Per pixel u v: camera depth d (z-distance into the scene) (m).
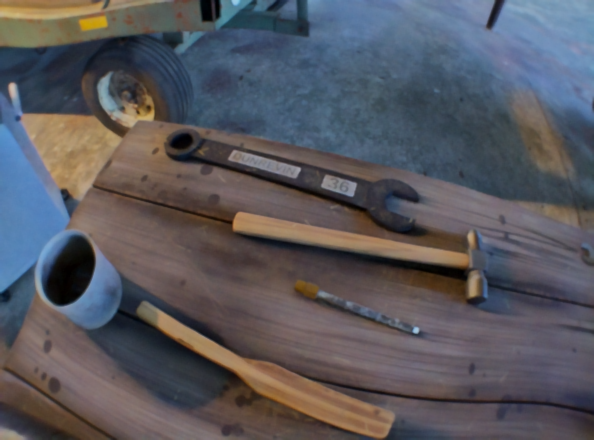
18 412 0.253
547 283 0.400
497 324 0.372
